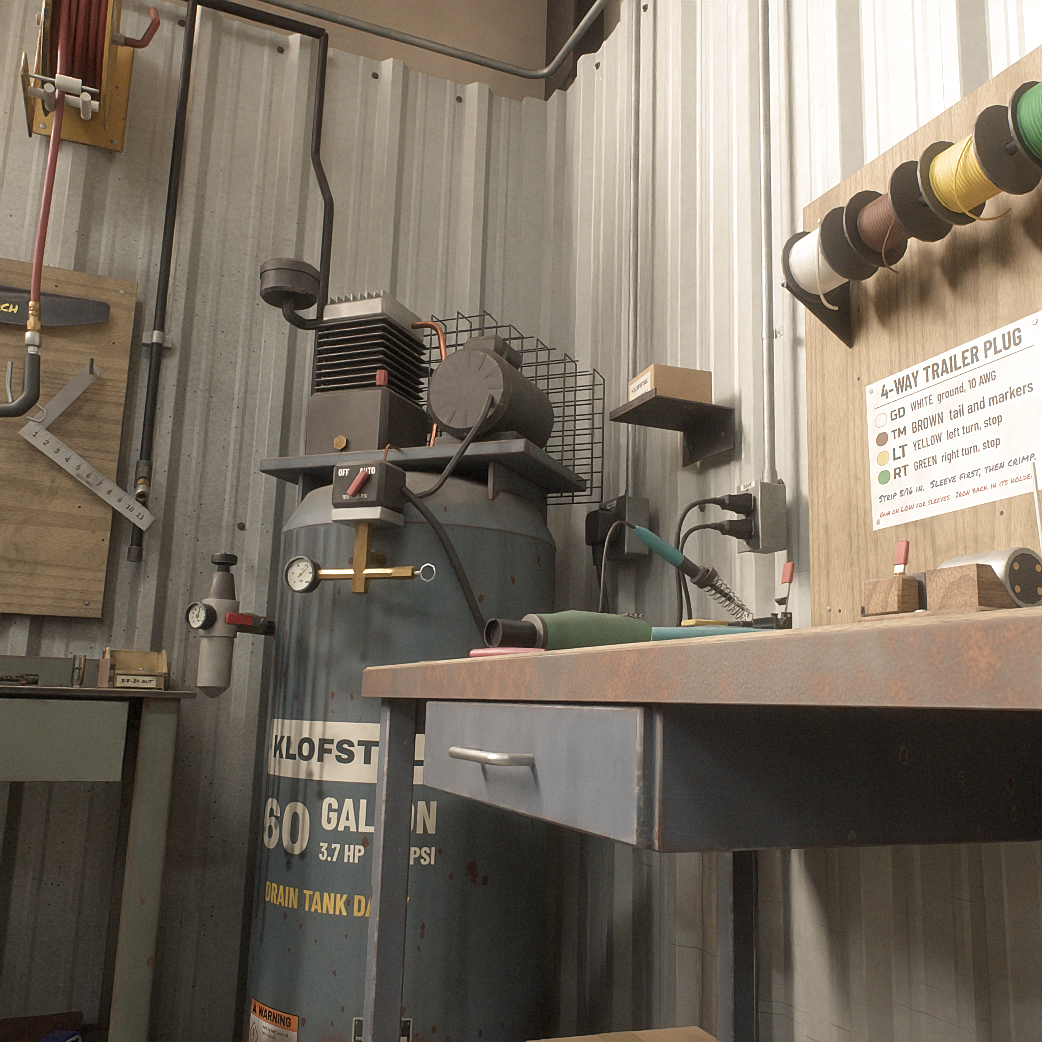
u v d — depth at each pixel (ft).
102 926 6.397
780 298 5.384
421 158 8.219
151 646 6.754
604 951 6.436
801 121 5.369
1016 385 3.689
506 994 5.166
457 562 5.176
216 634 5.273
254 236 7.559
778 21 5.659
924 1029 3.990
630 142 7.156
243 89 7.717
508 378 5.641
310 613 5.409
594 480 7.257
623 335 6.897
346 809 5.084
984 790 2.469
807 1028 4.620
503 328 8.279
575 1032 6.693
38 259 5.787
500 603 5.440
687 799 2.141
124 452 6.953
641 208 7.019
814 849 4.699
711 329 5.991
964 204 3.610
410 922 4.972
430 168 8.246
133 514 6.651
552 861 7.296
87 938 6.407
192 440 7.154
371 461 5.092
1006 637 1.288
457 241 8.234
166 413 7.024
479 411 5.642
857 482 4.437
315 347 6.787
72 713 4.486
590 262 7.706
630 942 6.147
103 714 4.535
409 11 8.915
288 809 5.258
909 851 4.148
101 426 6.740
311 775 5.196
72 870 6.432
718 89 6.208
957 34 4.244
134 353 7.082
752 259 5.525
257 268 7.537
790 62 5.519
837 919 4.505
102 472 6.697
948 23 4.298
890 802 2.351
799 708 2.292
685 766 2.152
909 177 3.810
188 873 6.698
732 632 2.273
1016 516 3.633
